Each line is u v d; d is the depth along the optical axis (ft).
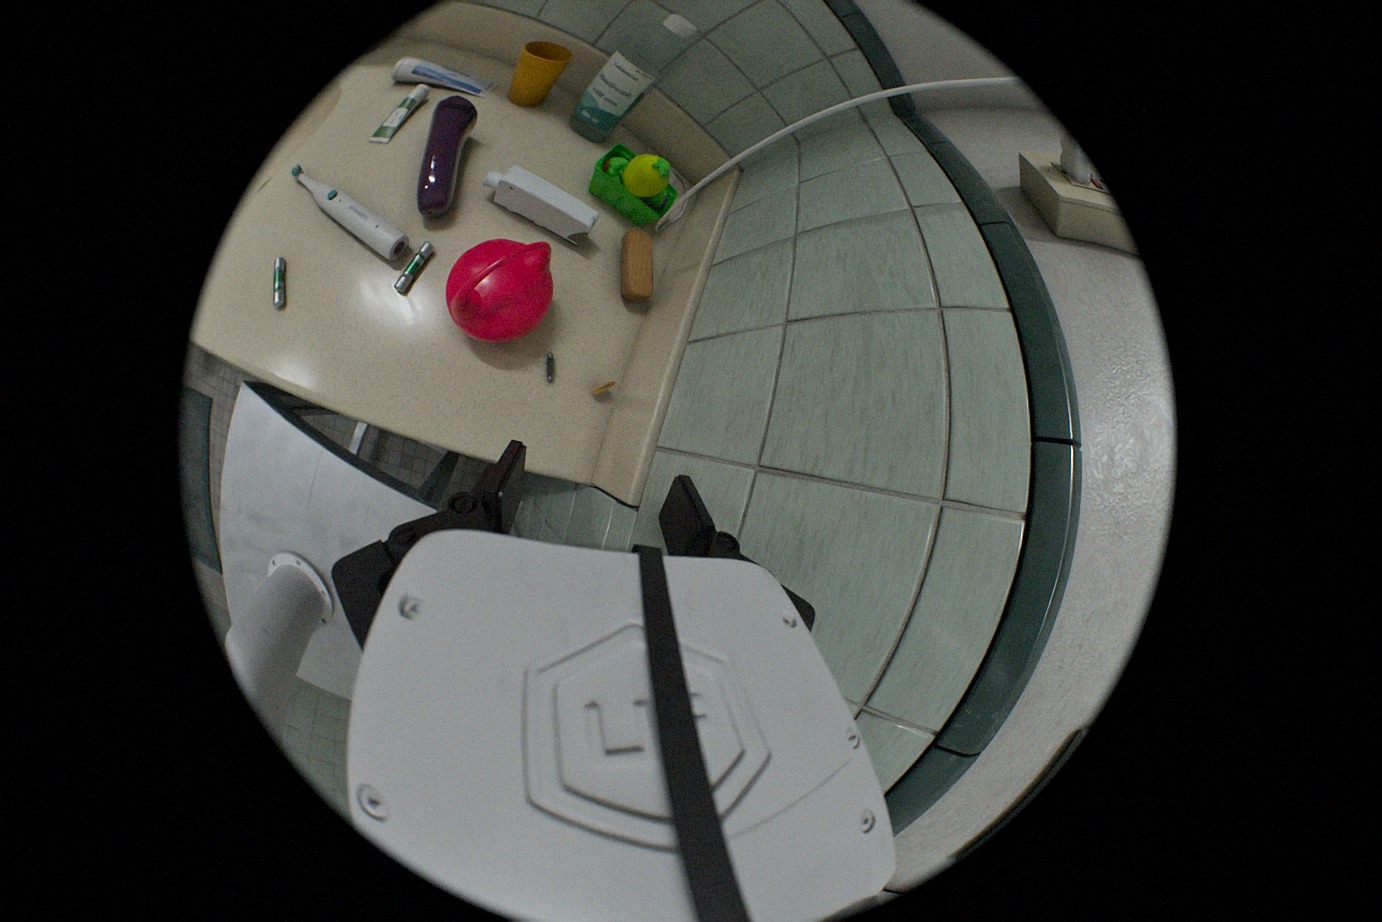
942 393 0.308
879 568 0.324
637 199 0.787
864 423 0.407
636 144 0.864
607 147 0.779
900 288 0.382
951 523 0.260
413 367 0.547
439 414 0.624
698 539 0.344
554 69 0.312
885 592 0.304
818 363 0.502
